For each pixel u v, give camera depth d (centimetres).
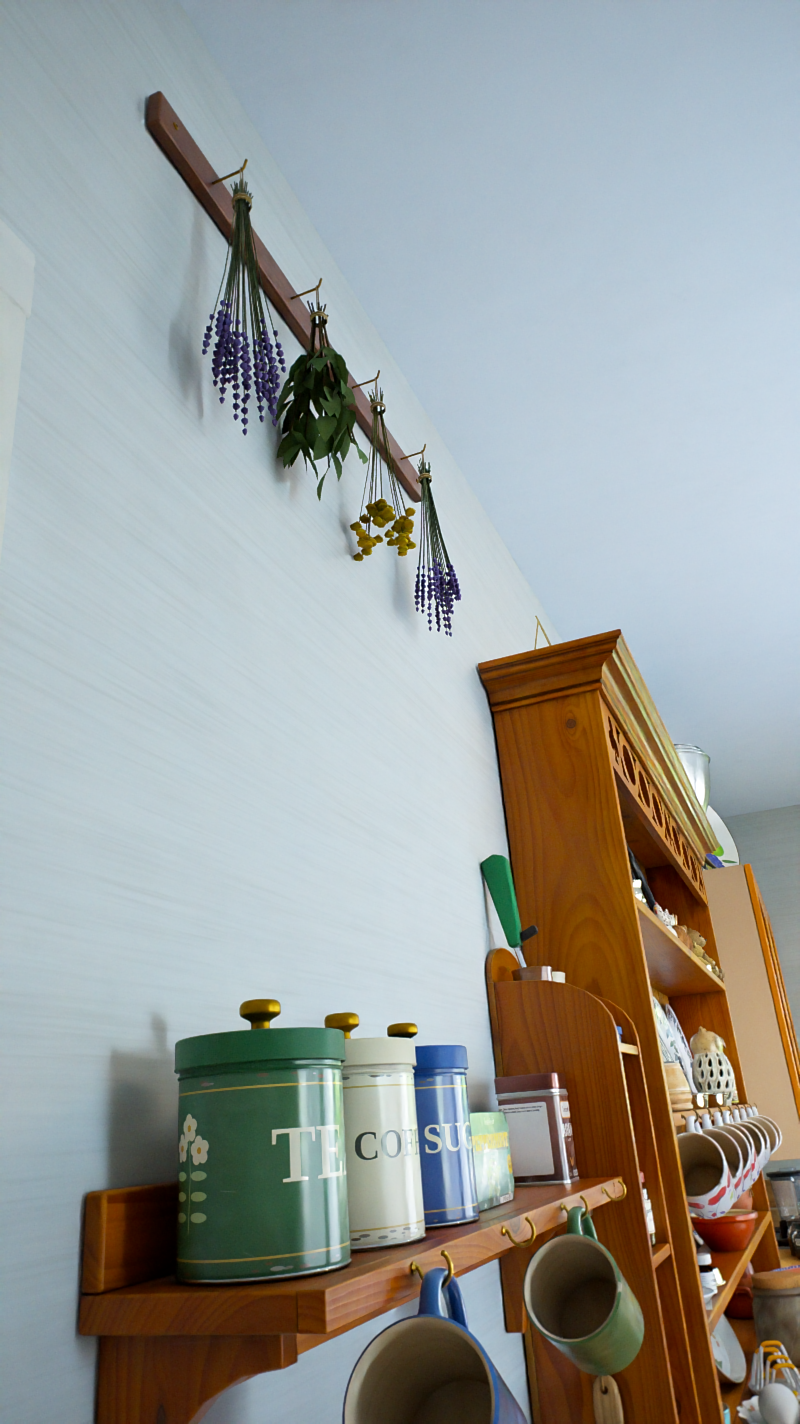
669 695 293.6
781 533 214.2
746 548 218.9
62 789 60.1
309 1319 47.2
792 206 135.9
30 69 75.0
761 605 244.7
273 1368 48.8
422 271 141.4
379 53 112.3
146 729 69.9
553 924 149.1
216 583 84.6
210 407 91.2
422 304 147.0
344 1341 76.8
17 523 61.7
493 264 141.2
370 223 133.2
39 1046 53.7
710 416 176.0
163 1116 62.3
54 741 60.4
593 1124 118.8
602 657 157.6
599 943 145.5
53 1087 54.0
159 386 83.0
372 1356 52.9
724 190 132.7
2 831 54.7
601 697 162.9
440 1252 61.0
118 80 88.3
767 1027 291.1
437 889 120.4
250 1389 64.5
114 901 62.4
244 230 95.7
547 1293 85.7
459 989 119.9
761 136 125.7
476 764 150.0
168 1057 64.0
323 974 87.0
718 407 173.9
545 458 183.6
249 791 81.8
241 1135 53.7
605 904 147.1
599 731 156.9
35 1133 52.1
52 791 59.2
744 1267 172.9
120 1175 57.4
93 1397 51.9
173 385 85.3
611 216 135.2
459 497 179.3
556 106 119.9
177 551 79.6
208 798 75.6
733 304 151.8
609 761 154.6
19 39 74.5
